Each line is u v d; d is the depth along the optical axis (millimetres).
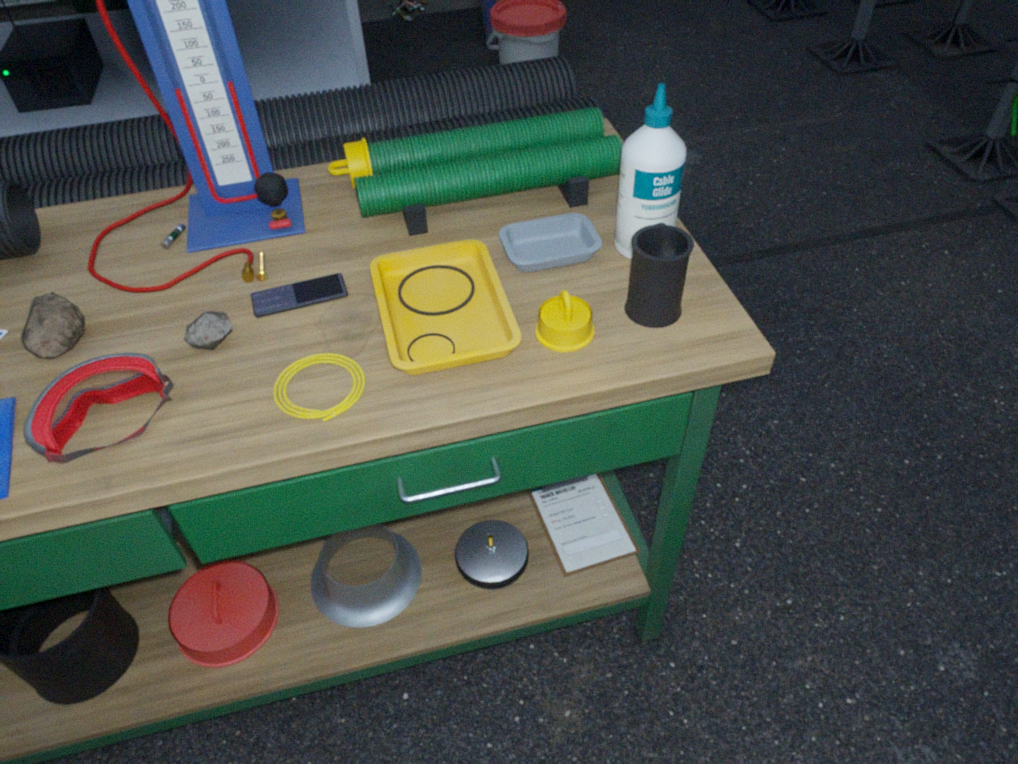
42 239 1231
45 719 1371
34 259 1195
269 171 1218
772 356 1008
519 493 1671
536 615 1477
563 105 1604
